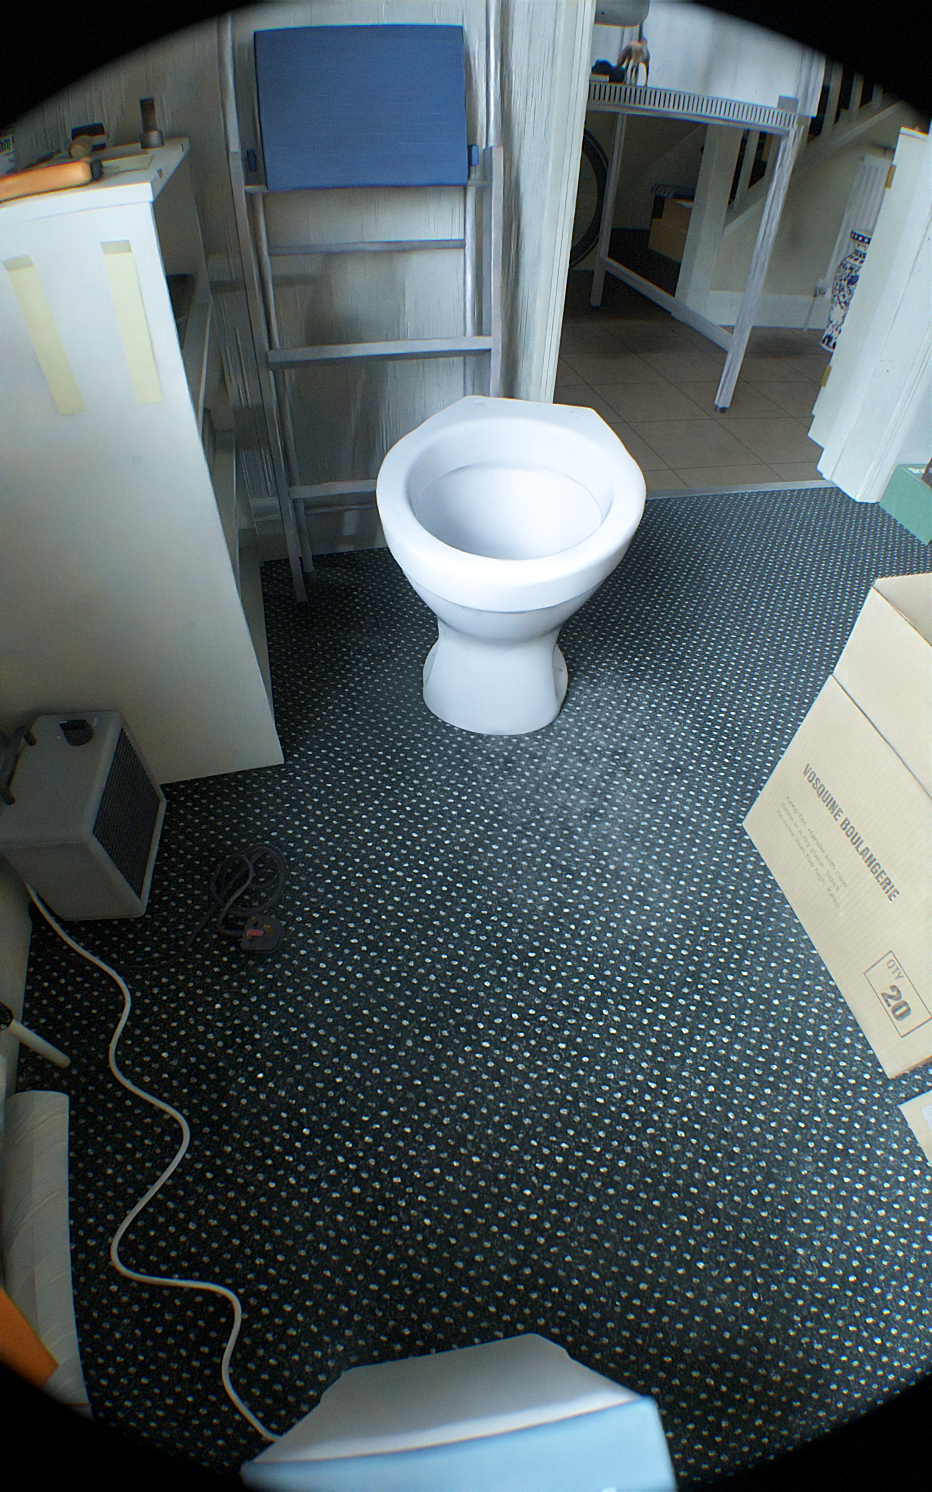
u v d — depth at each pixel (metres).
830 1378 0.562
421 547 0.767
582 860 0.965
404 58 0.812
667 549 1.509
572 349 2.372
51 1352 0.508
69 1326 0.543
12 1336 0.240
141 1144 0.697
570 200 1.044
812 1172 0.703
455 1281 0.630
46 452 0.625
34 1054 0.751
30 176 0.469
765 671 1.250
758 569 1.474
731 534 1.566
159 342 0.583
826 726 0.799
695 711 1.173
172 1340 0.575
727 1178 0.700
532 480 1.054
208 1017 0.797
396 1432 0.261
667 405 2.065
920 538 1.607
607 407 2.026
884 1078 0.772
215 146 0.875
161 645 0.836
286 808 1.004
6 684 0.812
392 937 0.877
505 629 0.842
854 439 1.675
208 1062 0.762
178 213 0.903
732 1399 0.556
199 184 0.908
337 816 0.998
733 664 1.259
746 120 1.387
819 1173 0.702
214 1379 0.556
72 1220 0.639
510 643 0.943
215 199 0.931
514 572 0.742
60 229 0.490
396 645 1.256
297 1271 0.628
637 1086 0.765
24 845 0.716
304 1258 0.637
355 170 0.884
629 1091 0.761
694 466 1.790
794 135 1.463
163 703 0.906
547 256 1.101
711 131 2.183
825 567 1.496
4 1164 0.620
